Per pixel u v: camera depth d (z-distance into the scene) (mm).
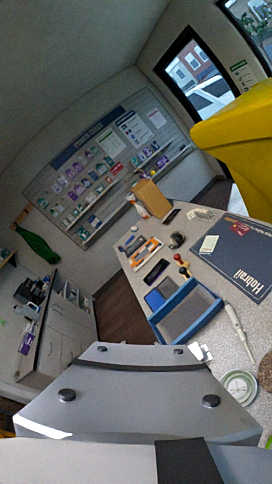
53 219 2174
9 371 946
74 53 850
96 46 910
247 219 585
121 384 51
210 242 658
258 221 541
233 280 472
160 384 51
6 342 1152
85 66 1139
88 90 1706
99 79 1597
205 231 729
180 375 57
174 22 787
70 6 359
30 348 1141
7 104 873
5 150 1441
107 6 471
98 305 2591
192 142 2355
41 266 2348
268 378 218
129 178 2282
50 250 2197
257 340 306
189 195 2643
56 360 1156
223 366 319
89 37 743
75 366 62
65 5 336
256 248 479
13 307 1543
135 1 491
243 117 432
